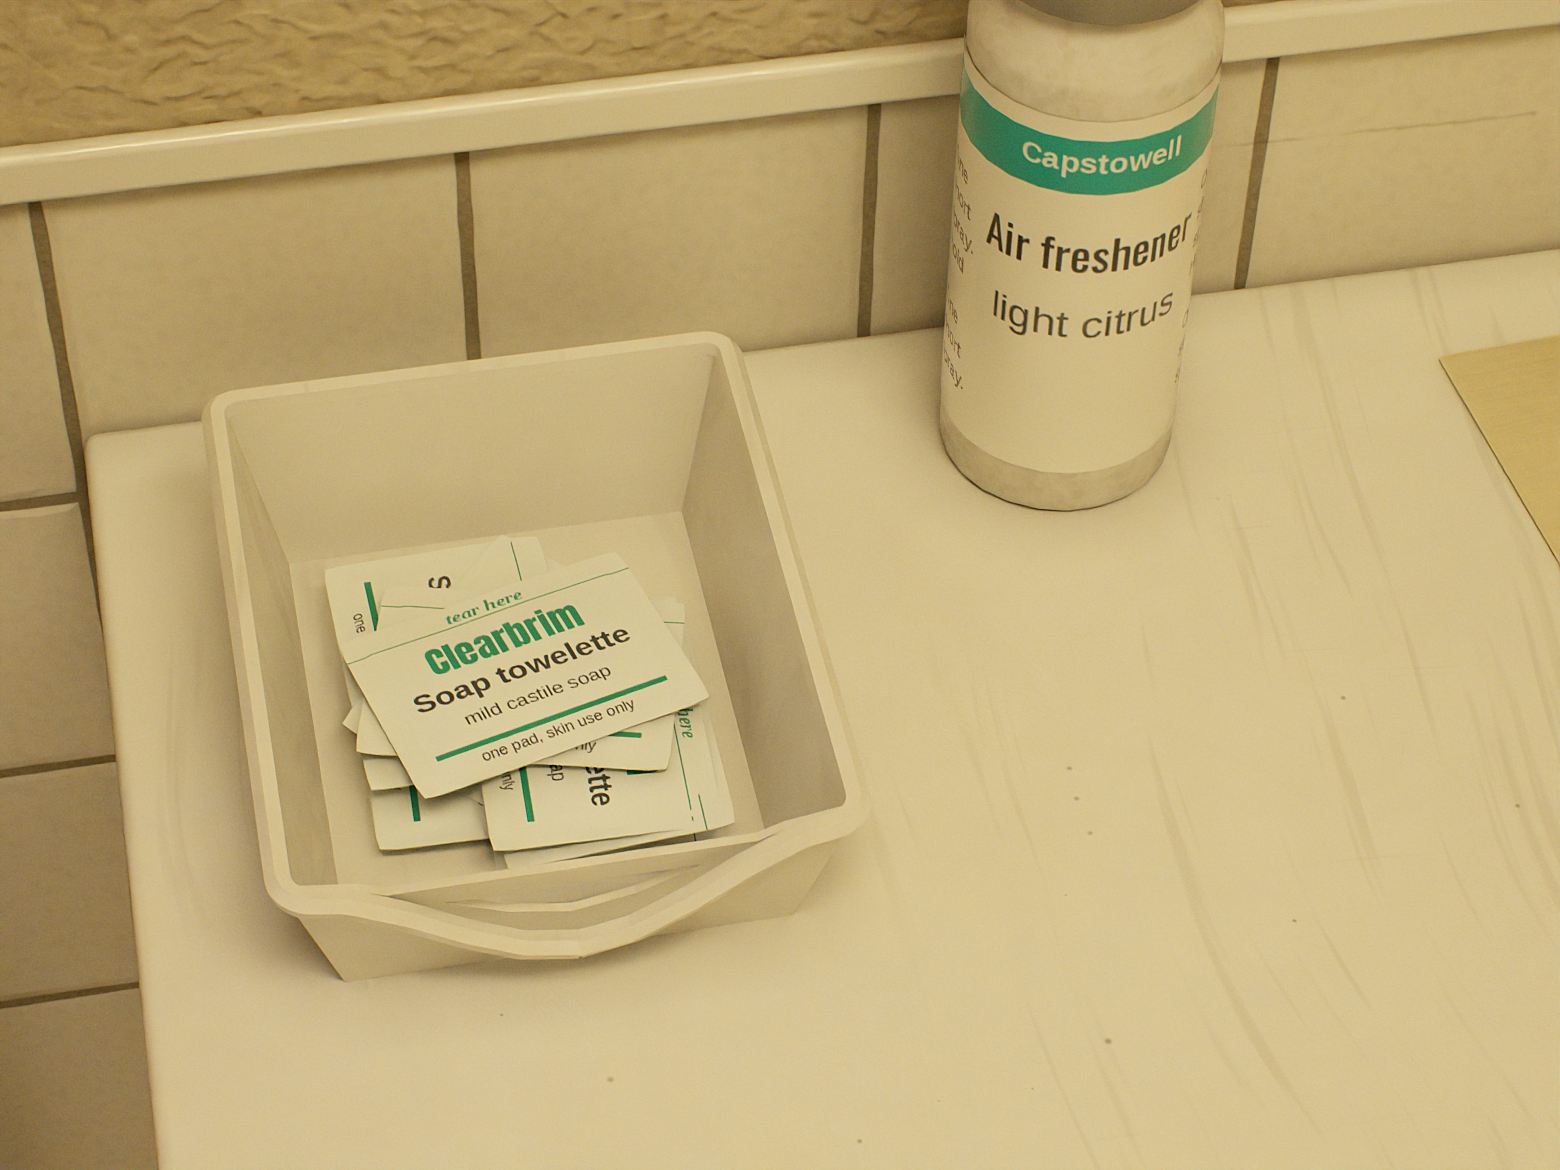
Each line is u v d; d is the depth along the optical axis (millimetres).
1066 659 908
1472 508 948
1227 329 994
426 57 896
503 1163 801
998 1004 833
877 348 986
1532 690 903
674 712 866
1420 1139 809
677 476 933
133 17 870
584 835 844
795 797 844
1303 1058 824
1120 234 874
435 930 802
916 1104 814
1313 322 997
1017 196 871
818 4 909
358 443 909
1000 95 855
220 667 902
